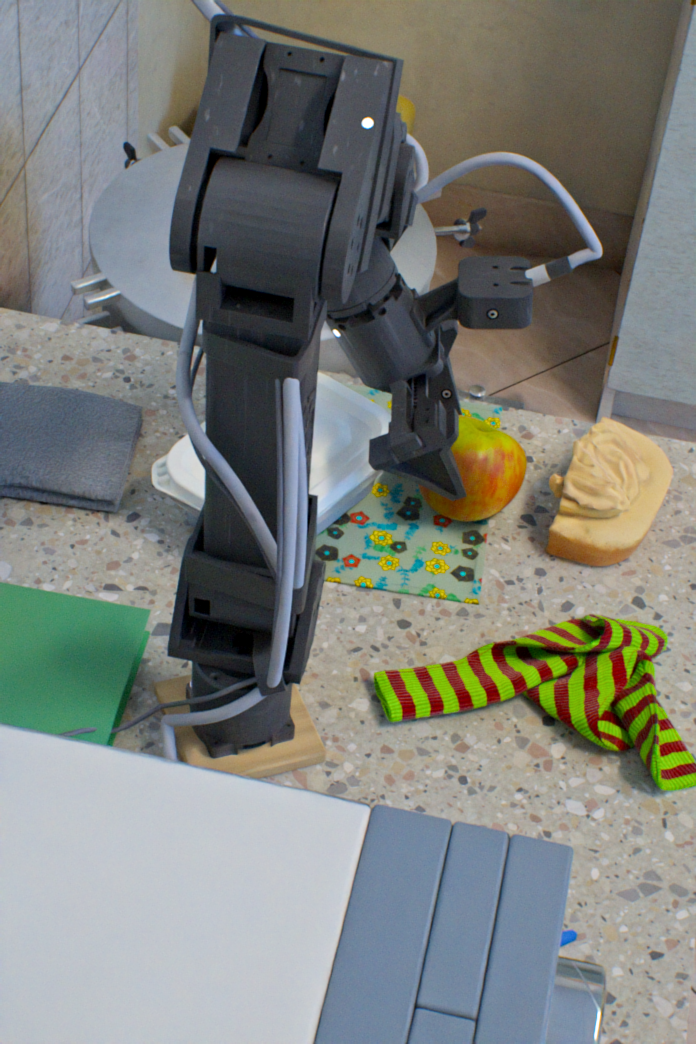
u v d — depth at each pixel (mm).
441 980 614
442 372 1327
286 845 647
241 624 1118
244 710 1123
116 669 1193
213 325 952
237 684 1121
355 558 1303
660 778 1168
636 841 1155
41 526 1307
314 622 1135
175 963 611
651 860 1146
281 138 939
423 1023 602
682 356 2659
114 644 1207
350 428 1321
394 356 1235
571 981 638
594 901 1122
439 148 2997
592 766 1193
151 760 668
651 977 1088
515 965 620
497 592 1293
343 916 630
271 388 974
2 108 2006
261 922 624
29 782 658
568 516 1308
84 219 2425
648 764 1176
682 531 1348
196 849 643
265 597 1078
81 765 664
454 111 2946
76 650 1201
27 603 1226
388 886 638
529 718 1217
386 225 1179
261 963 613
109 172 2502
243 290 947
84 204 2410
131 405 1373
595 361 2902
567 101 2893
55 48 2151
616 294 3024
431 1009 607
